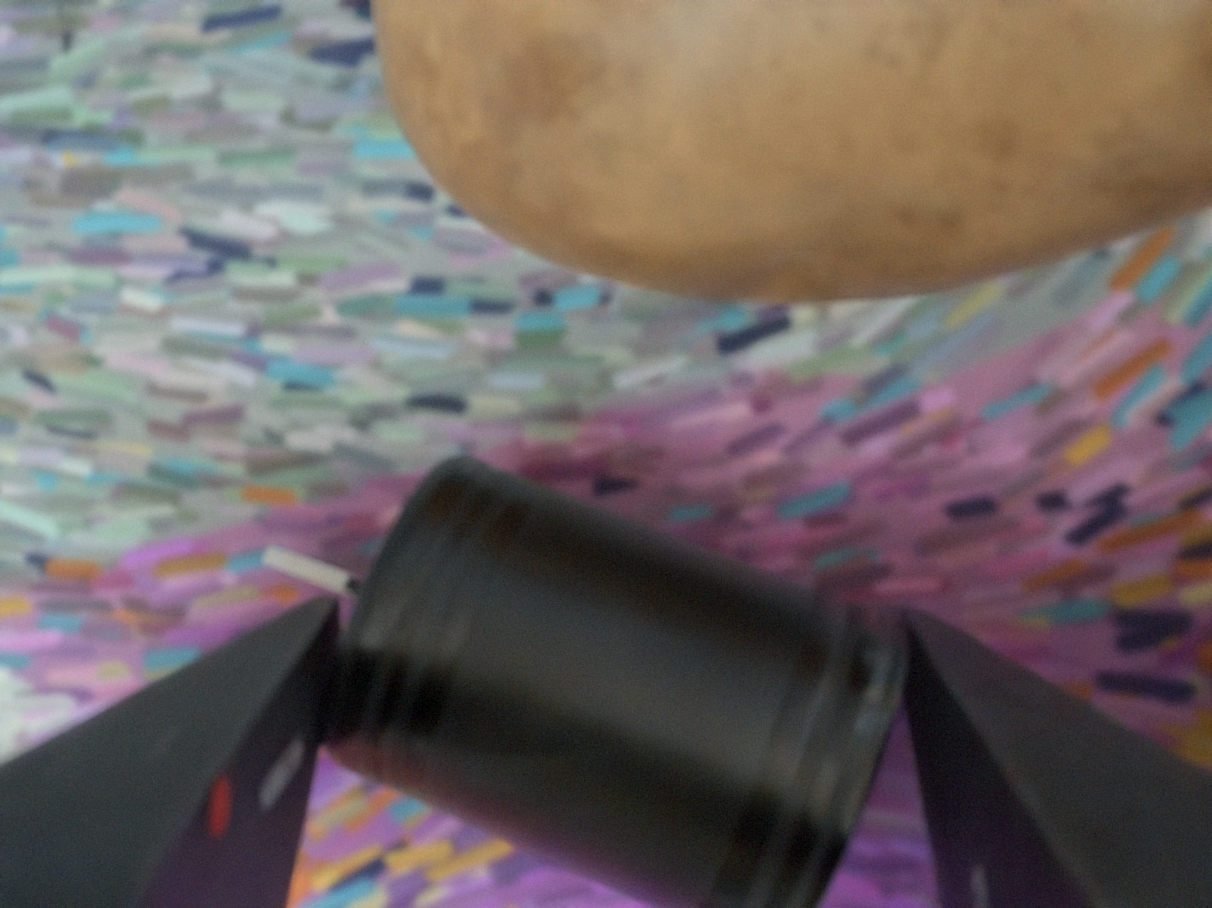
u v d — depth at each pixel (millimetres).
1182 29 85
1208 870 82
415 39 112
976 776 103
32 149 163
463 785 120
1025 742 100
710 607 119
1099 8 86
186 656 158
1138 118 90
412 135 119
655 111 98
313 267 157
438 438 154
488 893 151
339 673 120
